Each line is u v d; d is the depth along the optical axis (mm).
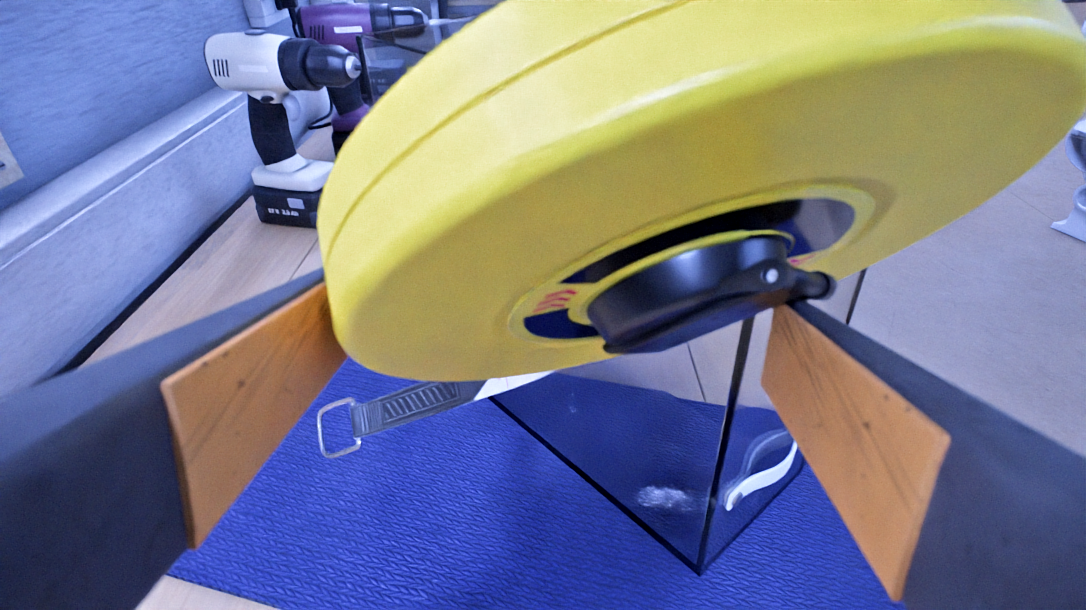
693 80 55
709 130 61
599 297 106
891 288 2208
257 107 686
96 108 666
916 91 65
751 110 59
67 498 55
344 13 816
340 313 86
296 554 370
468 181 62
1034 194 2816
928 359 1877
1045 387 1762
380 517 390
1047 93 75
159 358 71
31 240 518
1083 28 4275
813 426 96
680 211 80
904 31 56
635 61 57
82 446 57
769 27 55
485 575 355
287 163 723
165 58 784
